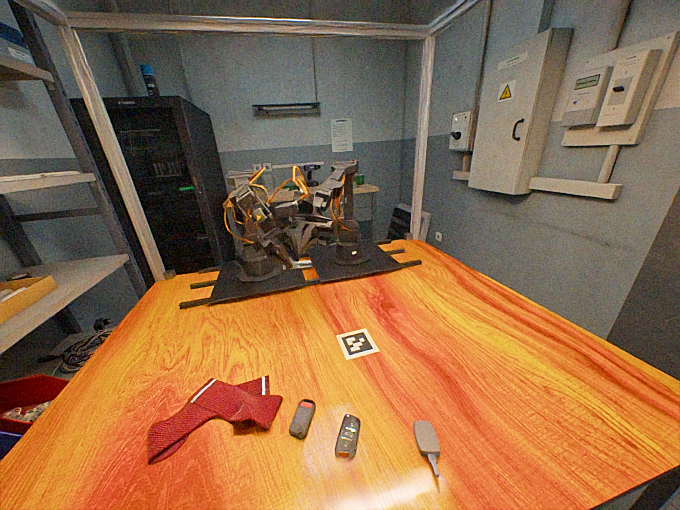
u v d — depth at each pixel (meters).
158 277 1.142
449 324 0.741
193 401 0.552
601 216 1.116
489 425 0.473
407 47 2.372
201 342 0.742
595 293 1.179
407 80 2.451
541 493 0.378
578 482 0.387
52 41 1.365
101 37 1.804
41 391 0.829
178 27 0.847
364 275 1.063
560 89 1.200
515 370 0.580
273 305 0.898
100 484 0.427
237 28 0.887
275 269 1.098
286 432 0.486
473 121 1.619
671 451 0.416
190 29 0.857
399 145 2.712
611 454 0.417
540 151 1.313
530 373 0.570
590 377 0.551
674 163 0.891
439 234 2.288
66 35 0.795
